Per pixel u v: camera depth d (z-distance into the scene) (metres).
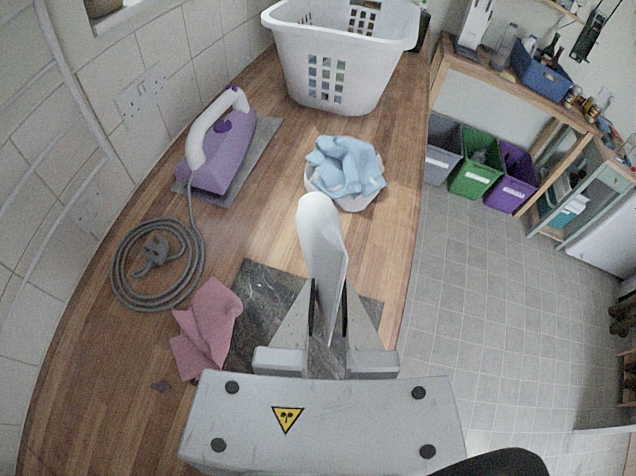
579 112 1.058
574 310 1.432
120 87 0.418
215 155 0.520
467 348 1.309
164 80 0.519
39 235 0.334
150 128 0.550
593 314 1.416
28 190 0.293
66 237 0.399
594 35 0.842
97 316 0.417
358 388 0.107
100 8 0.298
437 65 1.451
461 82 1.527
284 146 0.653
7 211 0.259
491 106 1.575
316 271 0.178
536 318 1.401
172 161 0.612
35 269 0.334
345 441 0.088
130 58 0.408
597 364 1.226
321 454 0.083
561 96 0.996
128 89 0.432
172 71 0.542
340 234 0.175
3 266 0.263
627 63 0.828
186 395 0.376
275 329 0.444
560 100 1.073
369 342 0.134
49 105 0.283
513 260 1.598
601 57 0.922
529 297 1.471
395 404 0.100
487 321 1.388
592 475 0.810
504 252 1.624
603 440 0.931
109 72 0.376
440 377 0.108
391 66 0.581
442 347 1.310
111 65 0.373
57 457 0.262
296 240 0.531
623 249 1.309
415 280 1.491
